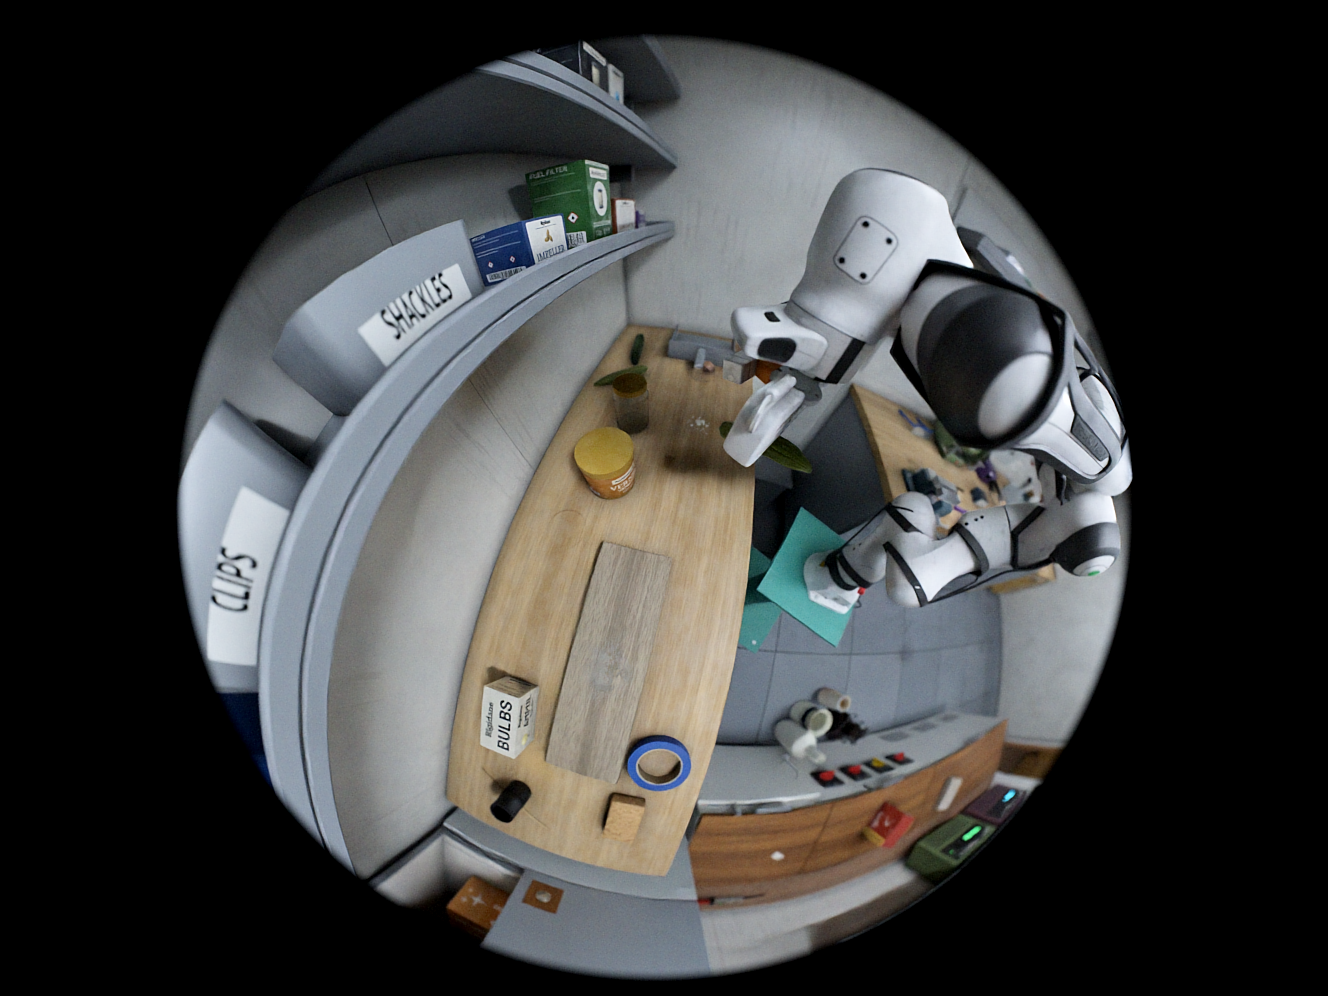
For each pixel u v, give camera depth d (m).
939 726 0.569
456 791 0.210
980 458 0.516
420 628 0.255
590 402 0.640
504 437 0.408
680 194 0.374
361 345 0.059
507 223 0.193
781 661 1.101
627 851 0.190
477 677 0.344
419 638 0.251
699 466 0.551
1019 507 0.130
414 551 0.248
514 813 0.178
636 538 0.478
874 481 0.660
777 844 0.285
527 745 0.275
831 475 0.947
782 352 0.158
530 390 0.443
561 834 0.201
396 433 0.089
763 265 0.530
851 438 0.818
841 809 0.317
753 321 0.156
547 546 0.466
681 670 0.374
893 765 0.433
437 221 0.105
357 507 0.072
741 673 1.084
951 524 0.516
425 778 0.173
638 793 0.264
